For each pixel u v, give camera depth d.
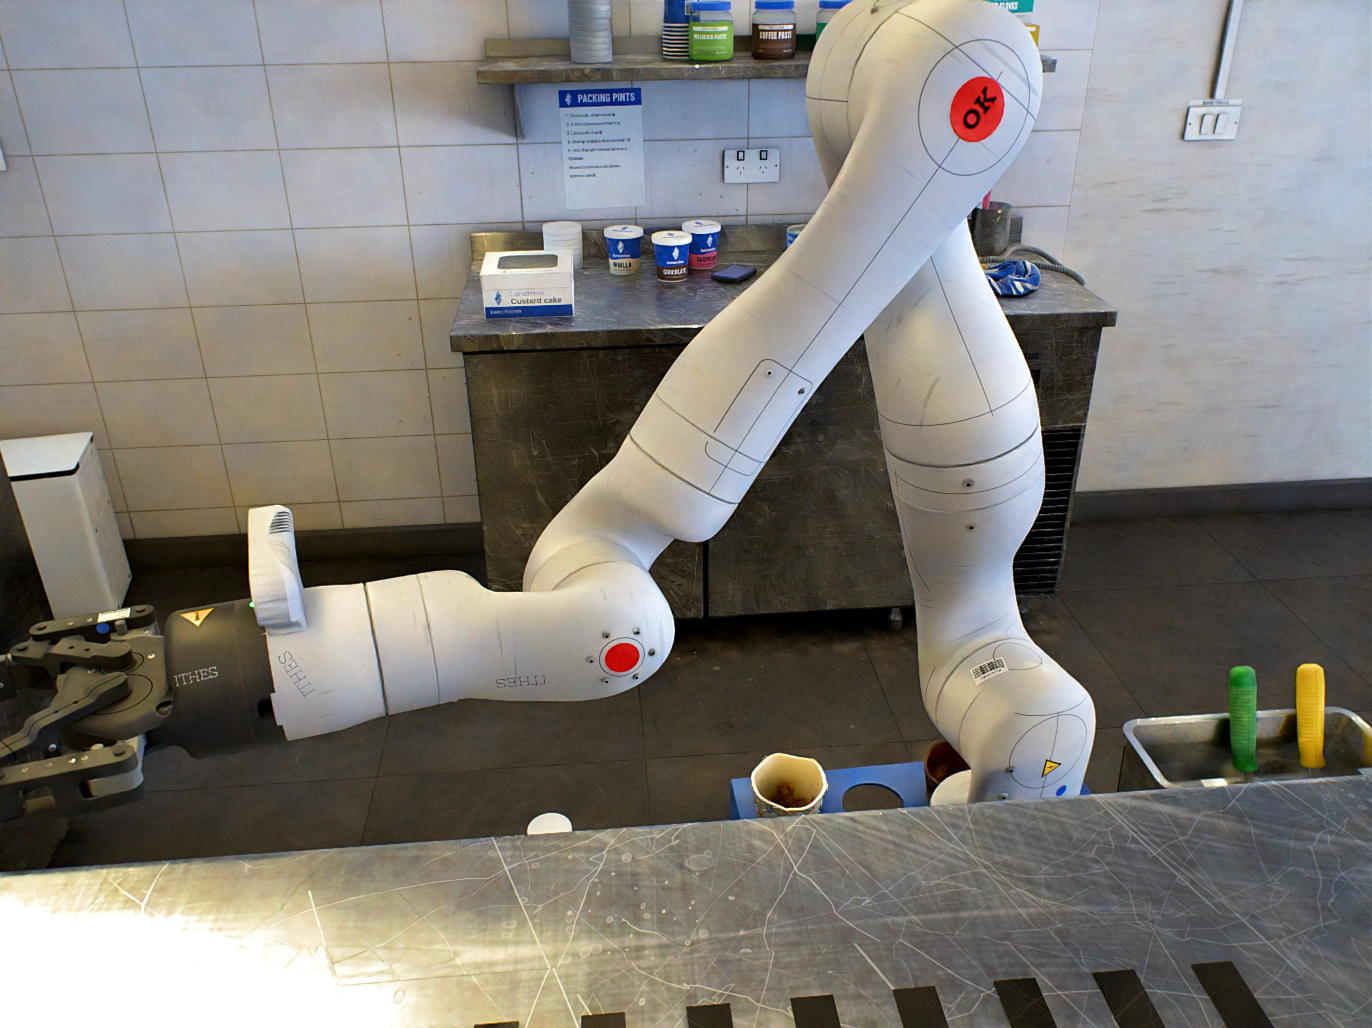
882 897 0.290
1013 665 0.744
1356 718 1.245
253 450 3.199
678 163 2.940
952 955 0.269
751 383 0.553
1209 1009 0.254
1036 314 2.522
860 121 0.527
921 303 0.617
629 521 0.618
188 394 3.106
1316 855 0.302
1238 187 3.108
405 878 0.297
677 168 2.946
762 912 0.286
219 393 3.113
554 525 0.622
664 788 2.458
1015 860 0.301
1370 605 3.094
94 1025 0.253
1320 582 3.204
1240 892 0.290
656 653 0.584
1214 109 2.994
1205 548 3.386
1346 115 3.043
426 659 0.559
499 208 2.952
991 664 0.750
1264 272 3.230
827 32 0.561
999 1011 0.255
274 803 2.427
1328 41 2.949
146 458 3.180
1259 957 0.267
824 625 3.030
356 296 3.024
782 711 2.697
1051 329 2.565
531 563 0.623
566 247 2.837
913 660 2.880
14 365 3.025
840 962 0.267
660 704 2.726
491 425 2.546
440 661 0.561
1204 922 0.277
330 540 3.338
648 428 0.575
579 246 2.861
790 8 2.586
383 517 3.333
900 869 0.299
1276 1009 0.254
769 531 2.739
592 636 0.568
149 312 2.993
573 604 0.566
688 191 2.976
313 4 2.692
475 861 0.303
